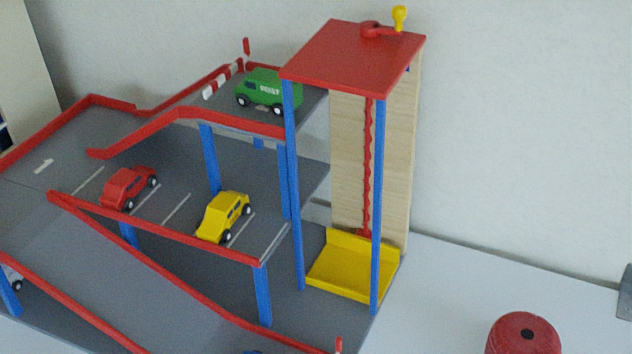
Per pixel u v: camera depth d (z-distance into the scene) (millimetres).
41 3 963
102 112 924
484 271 825
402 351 735
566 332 747
